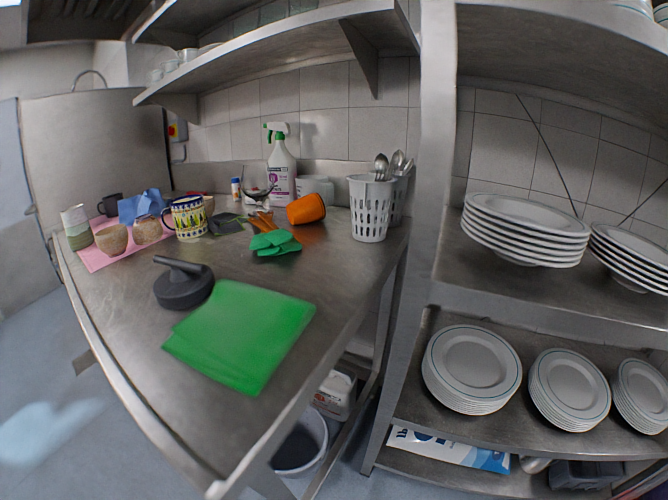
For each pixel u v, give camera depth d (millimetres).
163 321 282
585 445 279
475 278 299
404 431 650
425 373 515
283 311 291
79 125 634
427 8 166
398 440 636
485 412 407
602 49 150
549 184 494
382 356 890
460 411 426
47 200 586
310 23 352
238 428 169
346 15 322
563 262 262
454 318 742
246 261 445
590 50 169
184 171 1098
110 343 228
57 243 507
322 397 875
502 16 187
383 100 609
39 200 550
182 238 543
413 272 298
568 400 365
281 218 678
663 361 335
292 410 200
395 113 612
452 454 555
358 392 1069
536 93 411
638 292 229
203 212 560
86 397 773
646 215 357
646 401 256
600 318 201
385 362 1013
